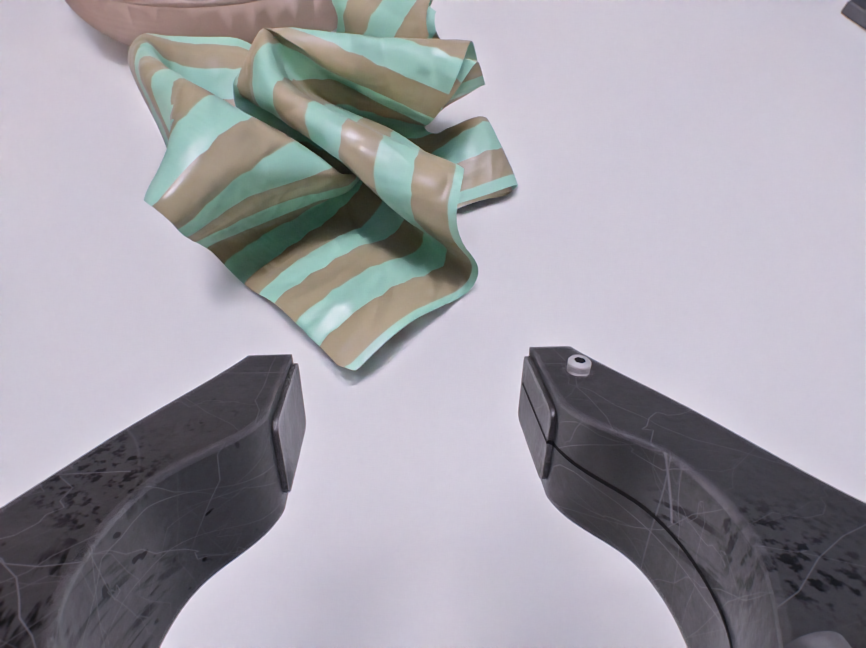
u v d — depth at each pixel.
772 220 0.334
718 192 0.346
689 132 0.379
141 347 0.268
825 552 0.052
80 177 0.332
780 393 0.267
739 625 0.055
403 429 0.249
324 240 0.302
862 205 0.344
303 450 0.242
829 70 0.430
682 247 0.319
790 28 0.464
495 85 0.402
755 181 0.353
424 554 0.220
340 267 0.279
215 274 0.295
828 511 0.058
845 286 0.307
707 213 0.335
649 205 0.337
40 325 0.273
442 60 0.263
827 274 0.311
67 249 0.300
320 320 0.257
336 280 0.272
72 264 0.295
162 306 0.282
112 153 0.345
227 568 0.214
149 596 0.063
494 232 0.320
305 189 0.262
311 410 0.253
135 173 0.336
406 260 0.297
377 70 0.262
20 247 0.300
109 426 0.245
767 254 0.318
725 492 0.061
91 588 0.052
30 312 0.277
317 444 0.244
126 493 0.059
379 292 0.268
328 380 0.262
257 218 0.271
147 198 0.209
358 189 0.319
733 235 0.326
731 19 0.469
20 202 0.319
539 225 0.324
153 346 0.269
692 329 0.286
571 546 0.224
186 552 0.069
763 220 0.334
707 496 0.062
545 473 0.087
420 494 0.233
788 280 0.308
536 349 0.096
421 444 0.246
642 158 0.362
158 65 0.252
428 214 0.238
